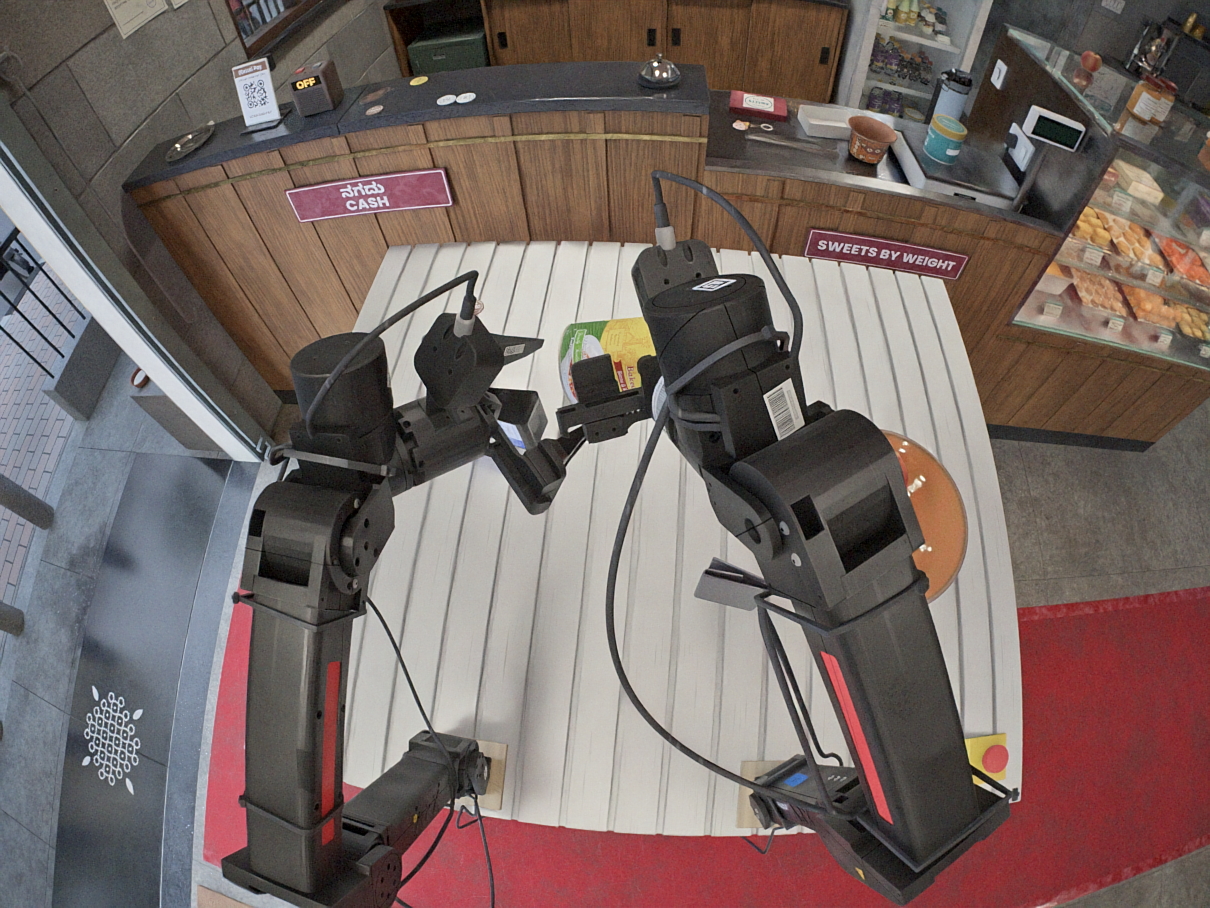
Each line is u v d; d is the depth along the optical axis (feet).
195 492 6.081
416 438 1.223
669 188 3.686
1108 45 6.282
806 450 0.781
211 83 4.077
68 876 3.578
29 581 5.477
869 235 3.802
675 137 3.282
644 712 1.026
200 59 3.782
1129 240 3.832
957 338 3.167
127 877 3.741
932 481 2.544
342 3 5.928
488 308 3.334
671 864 4.234
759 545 0.821
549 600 2.542
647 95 3.040
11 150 2.016
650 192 3.733
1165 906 3.064
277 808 0.828
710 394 0.900
